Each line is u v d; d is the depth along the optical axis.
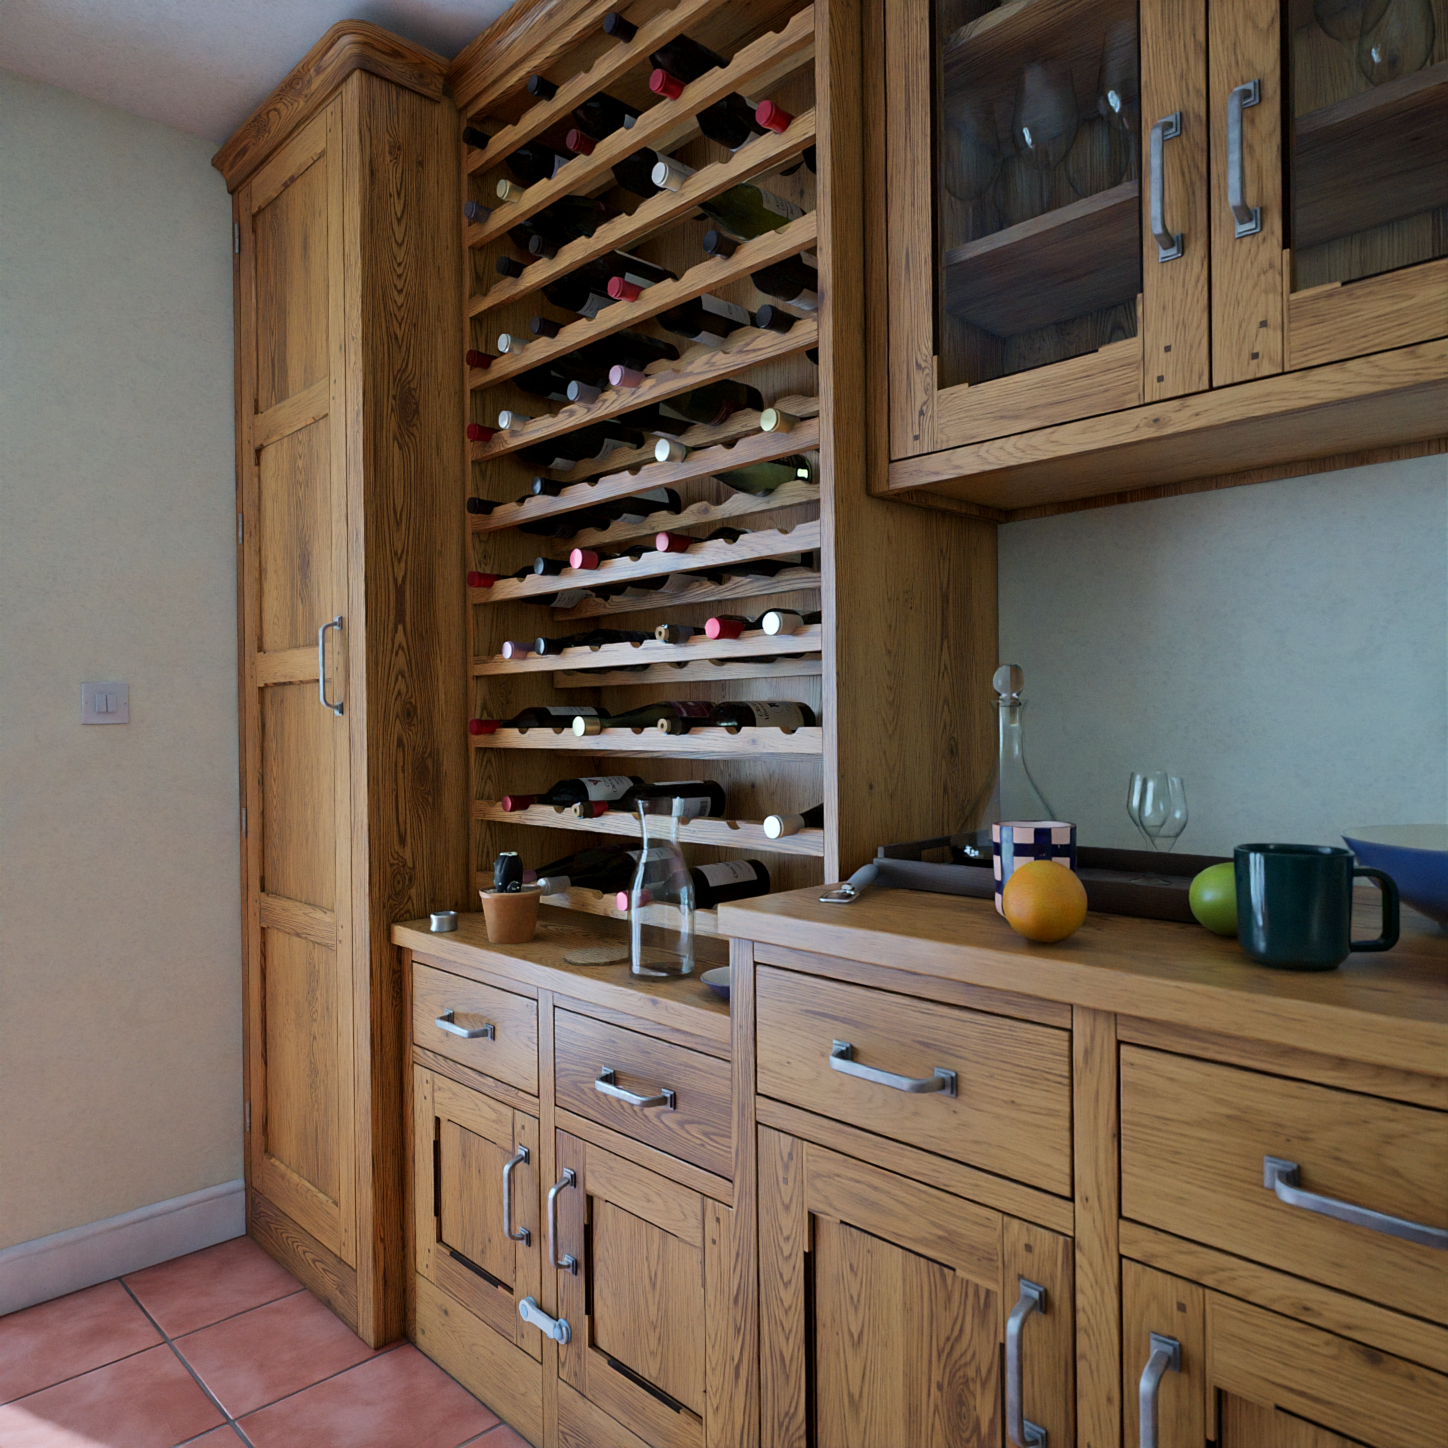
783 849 1.451
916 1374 1.065
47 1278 2.083
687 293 1.580
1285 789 1.362
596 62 1.731
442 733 2.005
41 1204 2.090
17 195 2.072
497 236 1.982
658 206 1.624
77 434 2.141
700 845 2.012
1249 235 1.072
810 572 1.654
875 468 1.413
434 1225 1.863
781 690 1.858
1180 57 1.120
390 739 1.932
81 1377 1.834
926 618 1.521
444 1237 1.856
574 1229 1.565
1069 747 1.575
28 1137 2.076
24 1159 2.071
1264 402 1.064
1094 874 1.367
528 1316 1.630
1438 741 1.242
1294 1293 0.803
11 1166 2.056
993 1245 0.990
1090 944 0.981
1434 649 1.244
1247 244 1.074
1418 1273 0.745
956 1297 1.030
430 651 1.989
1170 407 1.131
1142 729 1.495
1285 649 1.360
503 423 1.877
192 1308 2.047
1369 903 1.175
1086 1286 0.924
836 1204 1.126
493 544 2.055
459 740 2.030
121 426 2.197
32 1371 1.853
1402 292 0.977
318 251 2.045
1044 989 0.925
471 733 1.956
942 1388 1.043
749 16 1.771
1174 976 0.857
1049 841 1.058
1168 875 1.351
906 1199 1.061
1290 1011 0.783
